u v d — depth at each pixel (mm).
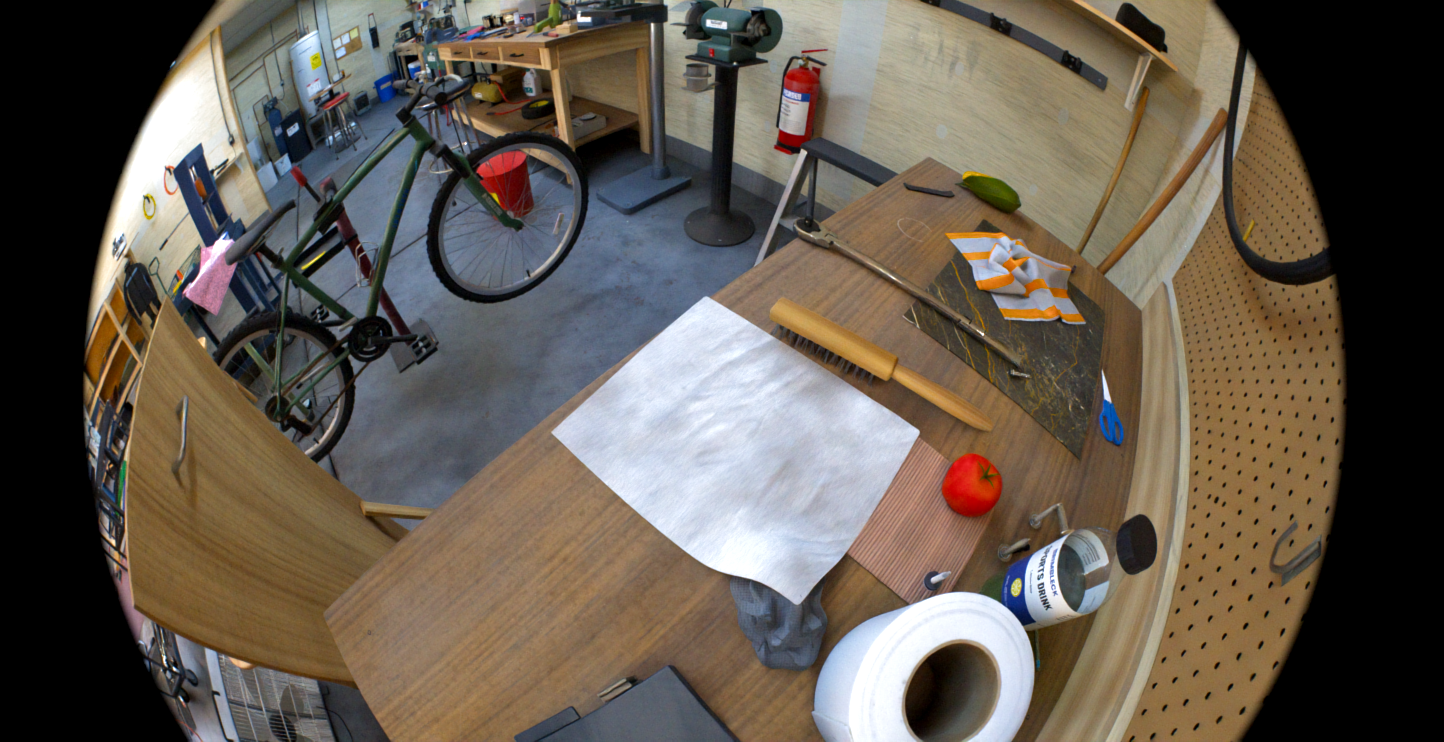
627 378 483
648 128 2361
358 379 1512
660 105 1891
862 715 216
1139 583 273
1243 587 100
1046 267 595
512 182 1926
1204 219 393
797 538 380
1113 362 540
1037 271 591
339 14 2637
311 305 1786
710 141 2211
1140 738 116
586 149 2575
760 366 497
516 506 397
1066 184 1067
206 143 1237
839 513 401
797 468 429
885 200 723
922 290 560
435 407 1458
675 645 334
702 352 506
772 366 497
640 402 465
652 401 468
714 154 1725
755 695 311
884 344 526
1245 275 217
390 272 1903
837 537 387
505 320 1702
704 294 1802
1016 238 707
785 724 295
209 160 1401
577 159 1369
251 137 2718
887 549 382
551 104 2444
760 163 2085
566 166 1363
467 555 364
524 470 418
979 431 460
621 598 355
